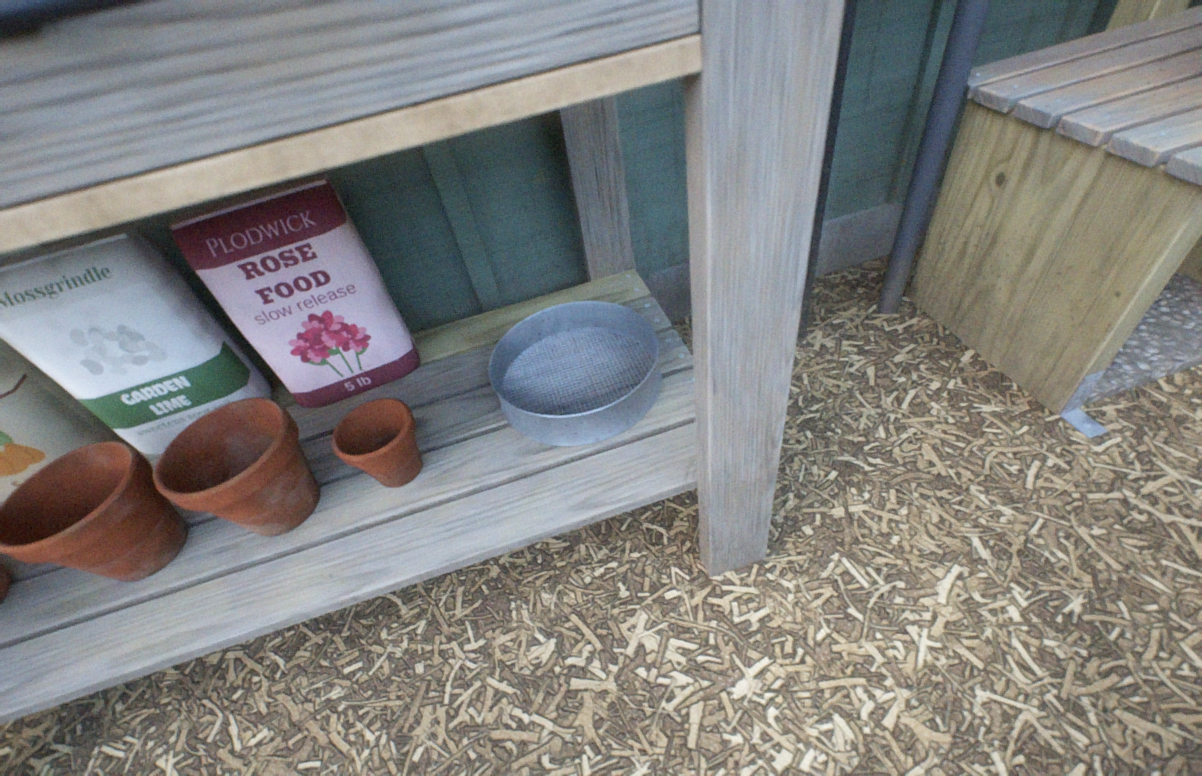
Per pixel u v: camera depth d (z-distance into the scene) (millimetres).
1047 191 806
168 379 787
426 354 945
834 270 1266
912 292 1142
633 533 871
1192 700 621
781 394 555
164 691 804
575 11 288
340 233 735
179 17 247
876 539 806
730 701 688
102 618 673
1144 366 916
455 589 849
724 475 626
